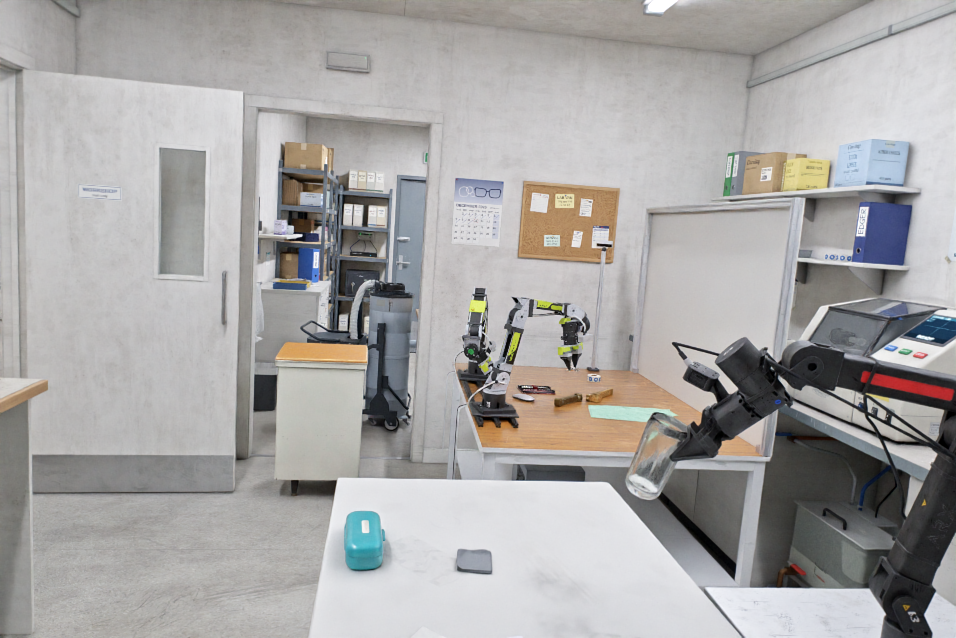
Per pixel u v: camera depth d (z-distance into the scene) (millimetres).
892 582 1017
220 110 3409
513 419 2707
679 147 4314
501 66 4100
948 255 2736
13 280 3380
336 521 1364
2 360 3548
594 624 1064
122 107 3326
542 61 4128
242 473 3970
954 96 2749
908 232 2953
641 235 4360
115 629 2430
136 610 2553
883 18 3171
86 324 3433
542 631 1035
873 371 993
